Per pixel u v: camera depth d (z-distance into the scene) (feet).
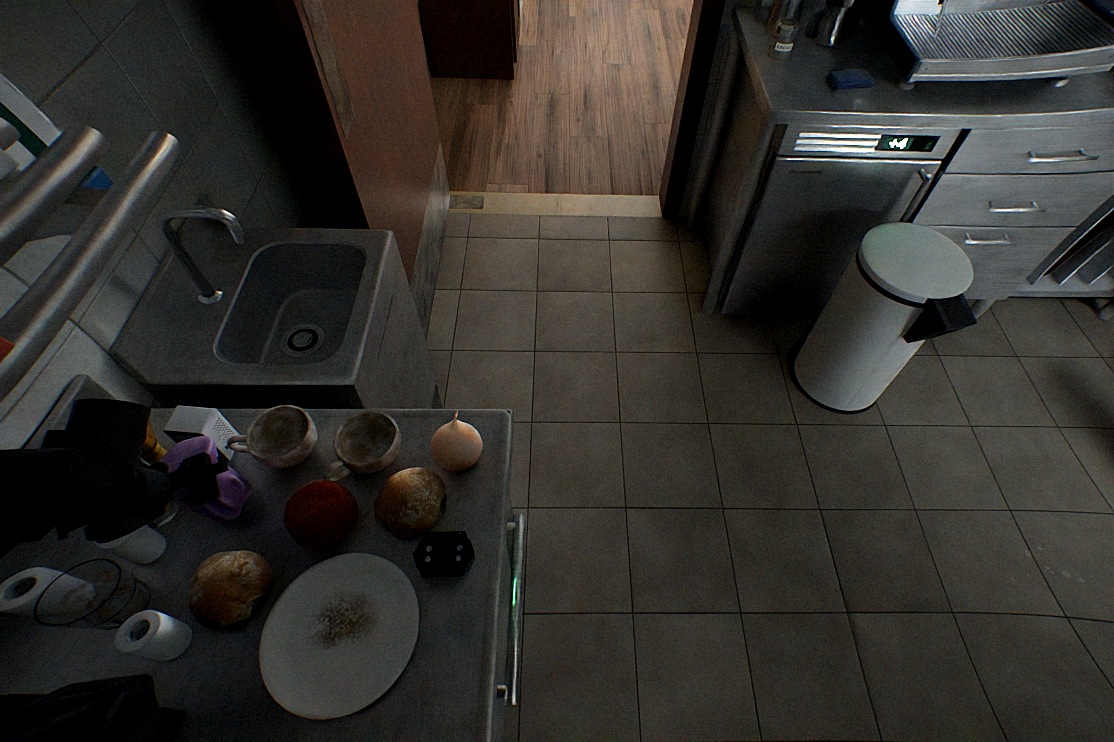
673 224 8.549
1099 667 5.362
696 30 6.556
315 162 5.715
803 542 5.860
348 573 2.681
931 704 5.084
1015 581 5.723
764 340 7.341
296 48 3.780
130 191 1.655
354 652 2.501
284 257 4.122
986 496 6.224
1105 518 6.148
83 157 1.755
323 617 2.576
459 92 10.356
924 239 5.574
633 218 8.596
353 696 2.394
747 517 5.986
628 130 9.875
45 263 2.792
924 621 5.470
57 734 1.904
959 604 5.572
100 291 3.077
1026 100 5.322
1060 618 5.555
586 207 8.701
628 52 11.386
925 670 5.232
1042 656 5.360
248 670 2.481
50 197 1.654
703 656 5.228
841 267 6.740
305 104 5.475
